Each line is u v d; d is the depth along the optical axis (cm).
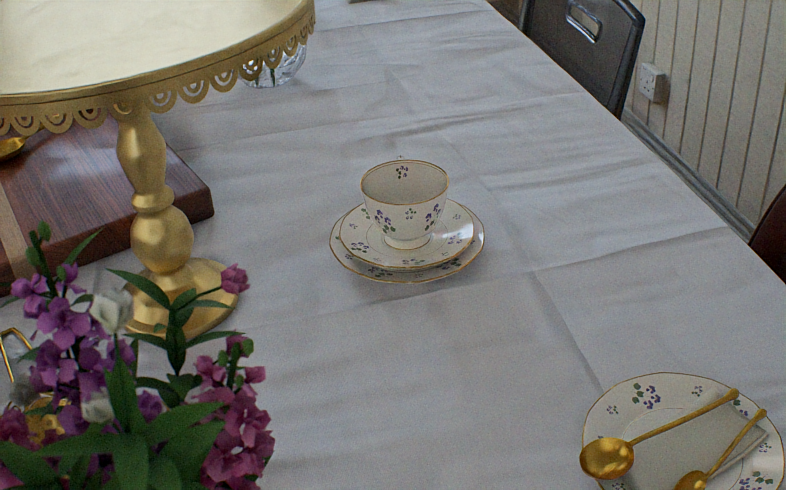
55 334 28.7
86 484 31.5
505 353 70.8
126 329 75.2
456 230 83.6
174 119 114.1
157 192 71.0
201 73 52.0
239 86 122.4
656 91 217.6
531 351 70.8
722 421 60.9
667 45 211.4
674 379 64.6
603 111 109.1
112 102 50.0
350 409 66.1
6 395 68.5
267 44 55.4
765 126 175.4
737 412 60.9
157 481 24.4
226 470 31.4
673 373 65.0
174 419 24.6
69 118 49.9
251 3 60.8
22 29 60.7
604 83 254.3
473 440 62.7
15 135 104.4
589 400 65.4
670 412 62.7
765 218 97.4
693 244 82.4
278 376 69.7
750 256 80.1
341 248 83.0
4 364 72.0
